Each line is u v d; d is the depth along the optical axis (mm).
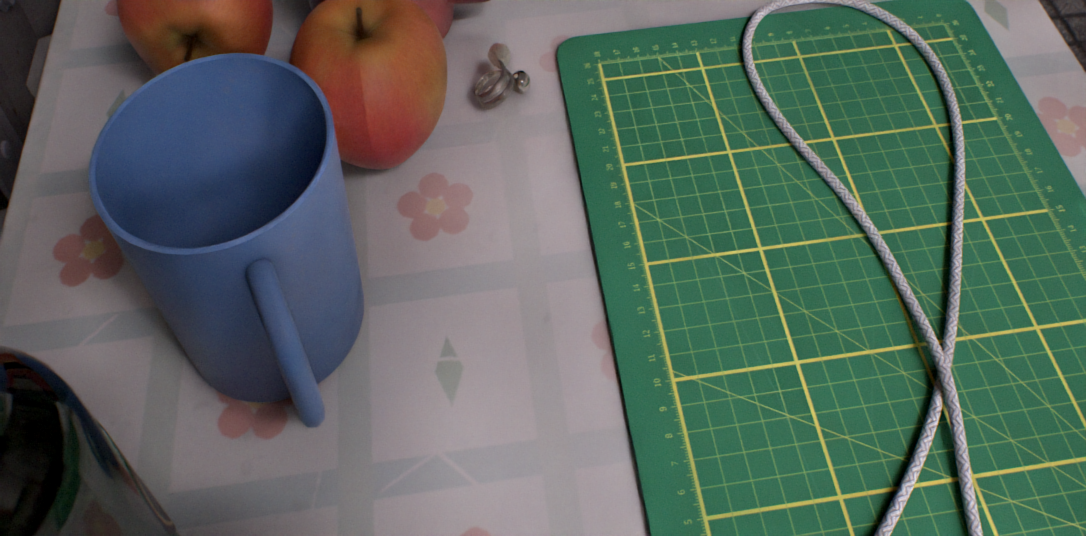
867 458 327
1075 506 317
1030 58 446
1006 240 381
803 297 366
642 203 394
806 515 316
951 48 446
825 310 362
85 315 368
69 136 423
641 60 443
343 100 358
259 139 345
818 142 412
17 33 526
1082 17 1678
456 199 400
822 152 409
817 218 388
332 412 343
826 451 329
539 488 326
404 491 325
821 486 322
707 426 335
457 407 344
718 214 390
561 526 318
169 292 290
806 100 427
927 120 419
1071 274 371
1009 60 445
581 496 324
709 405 340
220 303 291
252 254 278
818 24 456
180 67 315
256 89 327
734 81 434
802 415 337
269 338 275
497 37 458
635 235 384
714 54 445
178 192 340
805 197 395
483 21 465
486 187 403
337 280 323
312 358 333
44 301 372
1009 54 447
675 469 326
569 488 325
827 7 468
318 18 370
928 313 361
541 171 408
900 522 314
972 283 369
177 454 334
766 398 341
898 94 429
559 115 427
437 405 344
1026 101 425
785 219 388
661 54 445
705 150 410
